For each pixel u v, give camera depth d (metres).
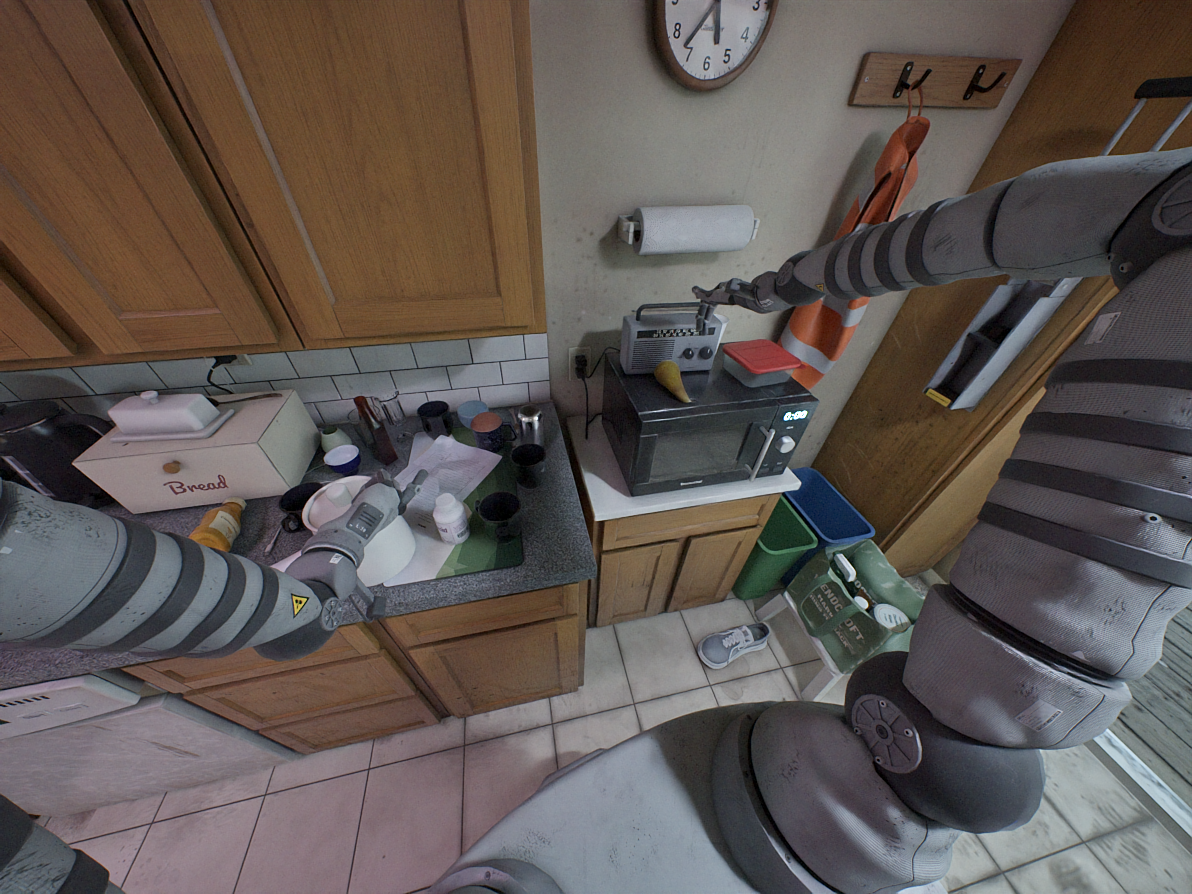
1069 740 0.245
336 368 1.035
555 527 0.857
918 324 1.251
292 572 0.422
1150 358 0.225
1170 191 0.229
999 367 1.028
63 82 0.447
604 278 1.033
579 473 1.243
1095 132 0.845
